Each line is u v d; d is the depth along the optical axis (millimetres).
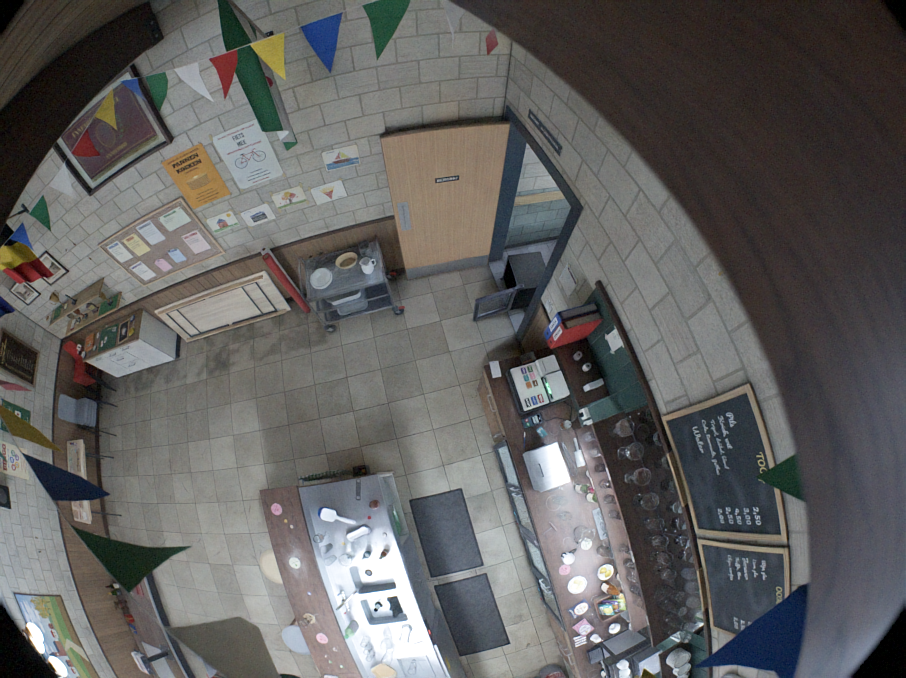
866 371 59
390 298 3739
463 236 3617
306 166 2405
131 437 3054
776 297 111
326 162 2439
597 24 158
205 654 148
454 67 1981
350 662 1488
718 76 98
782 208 95
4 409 187
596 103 203
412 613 1865
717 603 917
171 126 1535
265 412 3392
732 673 543
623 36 144
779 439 755
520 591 2615
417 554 2731
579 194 1825
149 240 2266
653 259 1365
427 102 2213
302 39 1456
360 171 2646
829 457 76
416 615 1858
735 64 84
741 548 854
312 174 2499
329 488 2296
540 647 2273
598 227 1741
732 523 952
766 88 75
